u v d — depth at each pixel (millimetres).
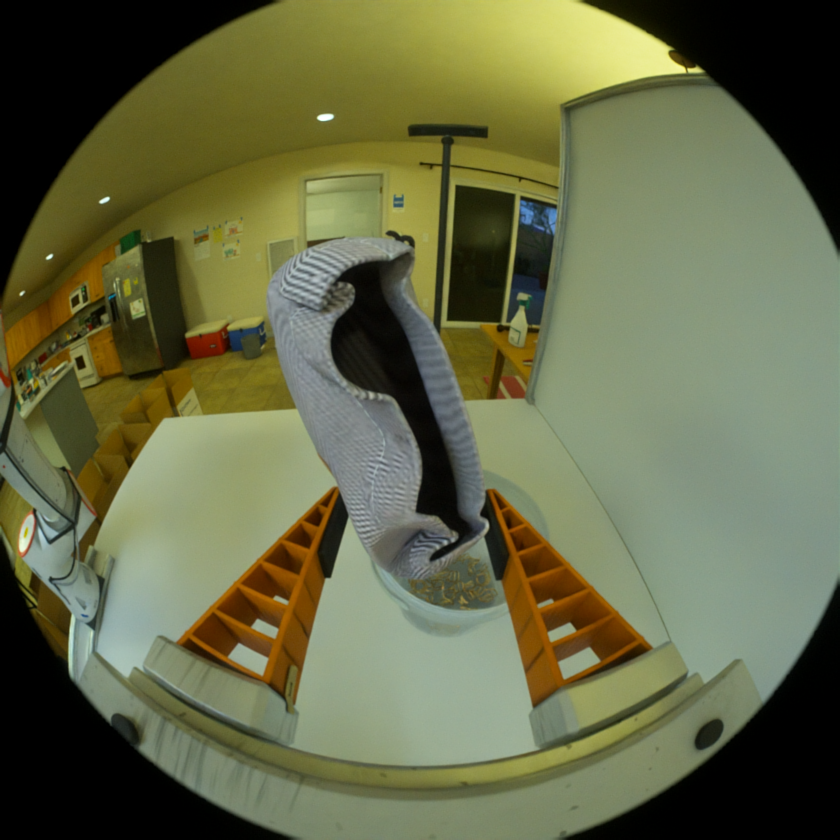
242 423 737
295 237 2806
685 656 221
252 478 581
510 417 819
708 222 205
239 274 2934
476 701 263
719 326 251
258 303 3224
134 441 1114
